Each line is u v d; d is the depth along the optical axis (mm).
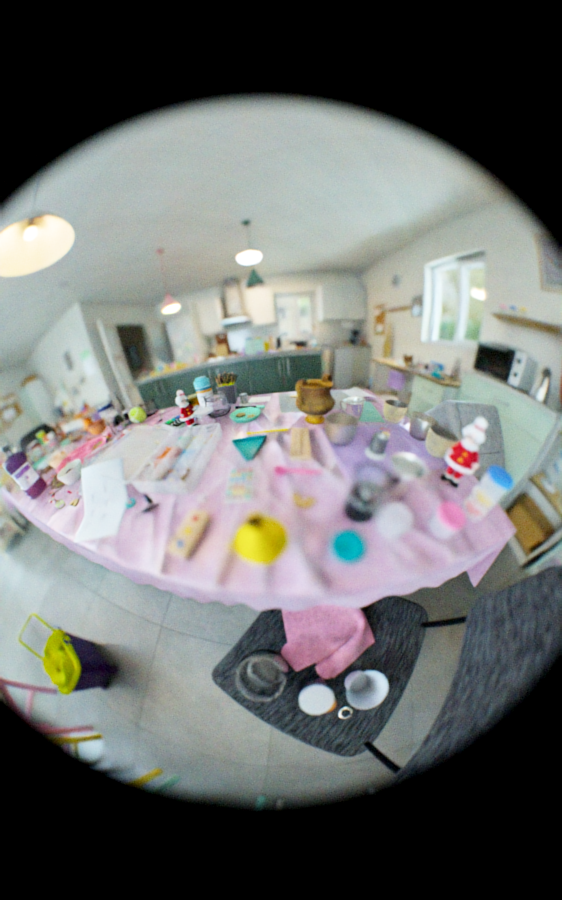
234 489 335
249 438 481
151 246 953
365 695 117
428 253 736
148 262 1231
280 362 1631
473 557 146
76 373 1921
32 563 644
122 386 2251
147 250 993
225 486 347
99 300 1548
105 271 992
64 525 268
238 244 1366
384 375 1998
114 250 743
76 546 288
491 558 159
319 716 107
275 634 290
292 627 299
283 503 295
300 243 1413
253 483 345
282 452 421
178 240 1016
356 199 481
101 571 764
